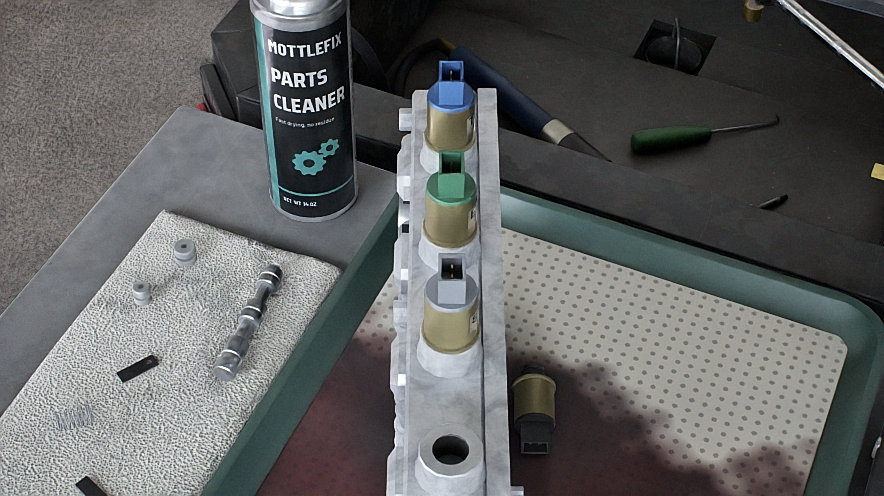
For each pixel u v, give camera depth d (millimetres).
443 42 1516
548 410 912
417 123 833
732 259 1013
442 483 655
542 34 1557
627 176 1119
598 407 943
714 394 951
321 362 963
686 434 929
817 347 979
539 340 981
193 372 960
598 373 962
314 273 1017
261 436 914
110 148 2430
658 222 1086
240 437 906
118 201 1075
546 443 901
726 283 1012
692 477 907
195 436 924
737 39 1555
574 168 1124
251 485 899
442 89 764
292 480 902
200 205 1073
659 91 1496
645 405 945
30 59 2584
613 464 913
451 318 679
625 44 1547
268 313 995
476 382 706
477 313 690
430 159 800
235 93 1181
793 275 1055
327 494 896
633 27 1567
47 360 963
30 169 2394
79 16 2669
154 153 1110
